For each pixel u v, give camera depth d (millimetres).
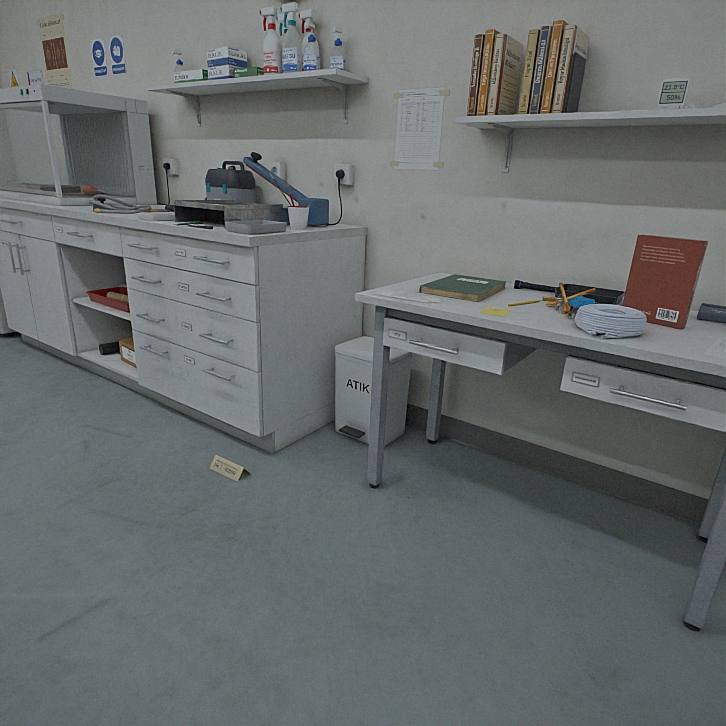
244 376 2054
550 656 1305
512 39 1692
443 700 1183
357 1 2111
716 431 1751
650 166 1668
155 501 1837
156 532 1682
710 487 1806
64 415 2433
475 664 1273
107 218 2302
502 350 1511
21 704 1138
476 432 2285
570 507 1908
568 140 1787
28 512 1753
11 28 3683
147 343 2412
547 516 1850
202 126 2818
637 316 1321
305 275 2090
